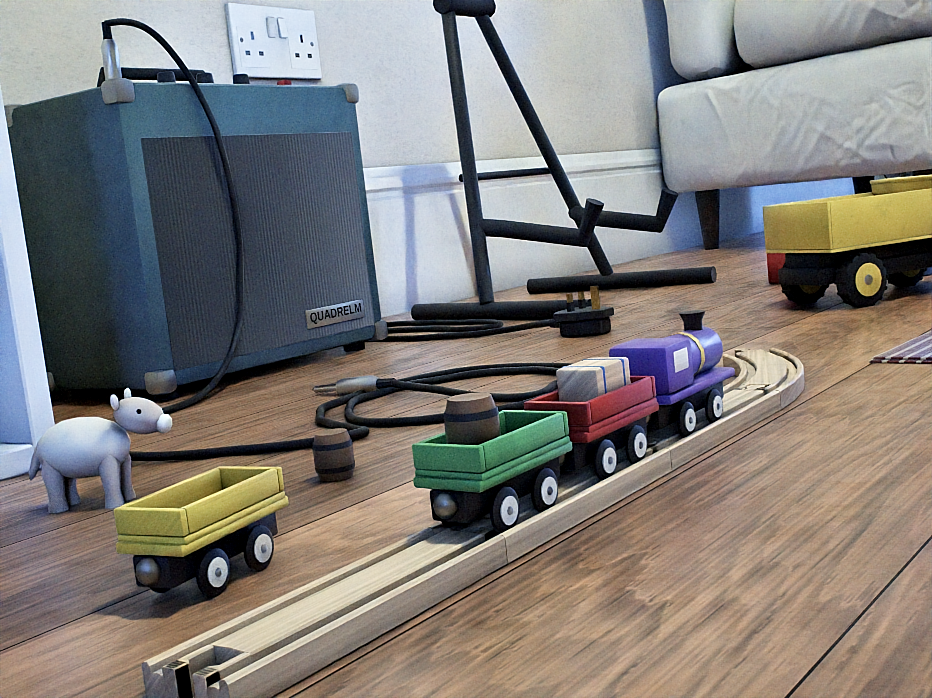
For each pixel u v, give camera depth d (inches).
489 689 13.41
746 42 76.99
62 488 24.81
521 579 17.11
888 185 46.92
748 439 24.34
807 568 16.23
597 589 16.33
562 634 14.82
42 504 25.66
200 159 40.20
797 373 28.71
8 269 28.97
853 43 71.05
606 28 82.24
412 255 63.06
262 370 44.64
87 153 38.90
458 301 65.48
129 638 16.47
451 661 14.35
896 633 13.71
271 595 17.66
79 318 40.72
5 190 28.93
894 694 12.17
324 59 58.94
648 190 85.19
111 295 39.43
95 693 14.60
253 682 13.60
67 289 40.85
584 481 20.53
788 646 13.68
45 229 41.02
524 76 73.70
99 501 25.33
